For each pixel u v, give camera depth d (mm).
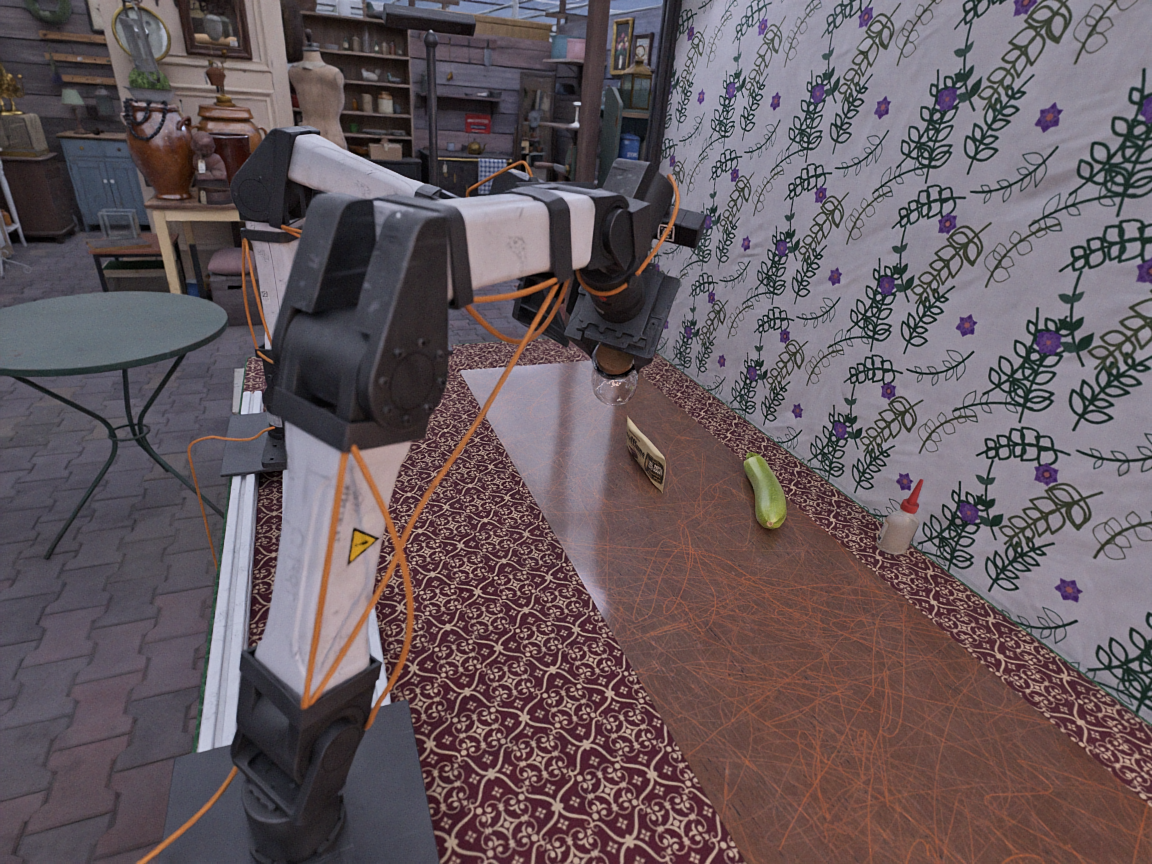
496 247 424
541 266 473
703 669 706
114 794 1387
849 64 955
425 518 916
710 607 794
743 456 1149
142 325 1906
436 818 543
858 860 536
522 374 1405
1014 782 611
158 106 3332
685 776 593
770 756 617
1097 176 675
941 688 707
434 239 345
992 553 832
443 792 563
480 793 565
